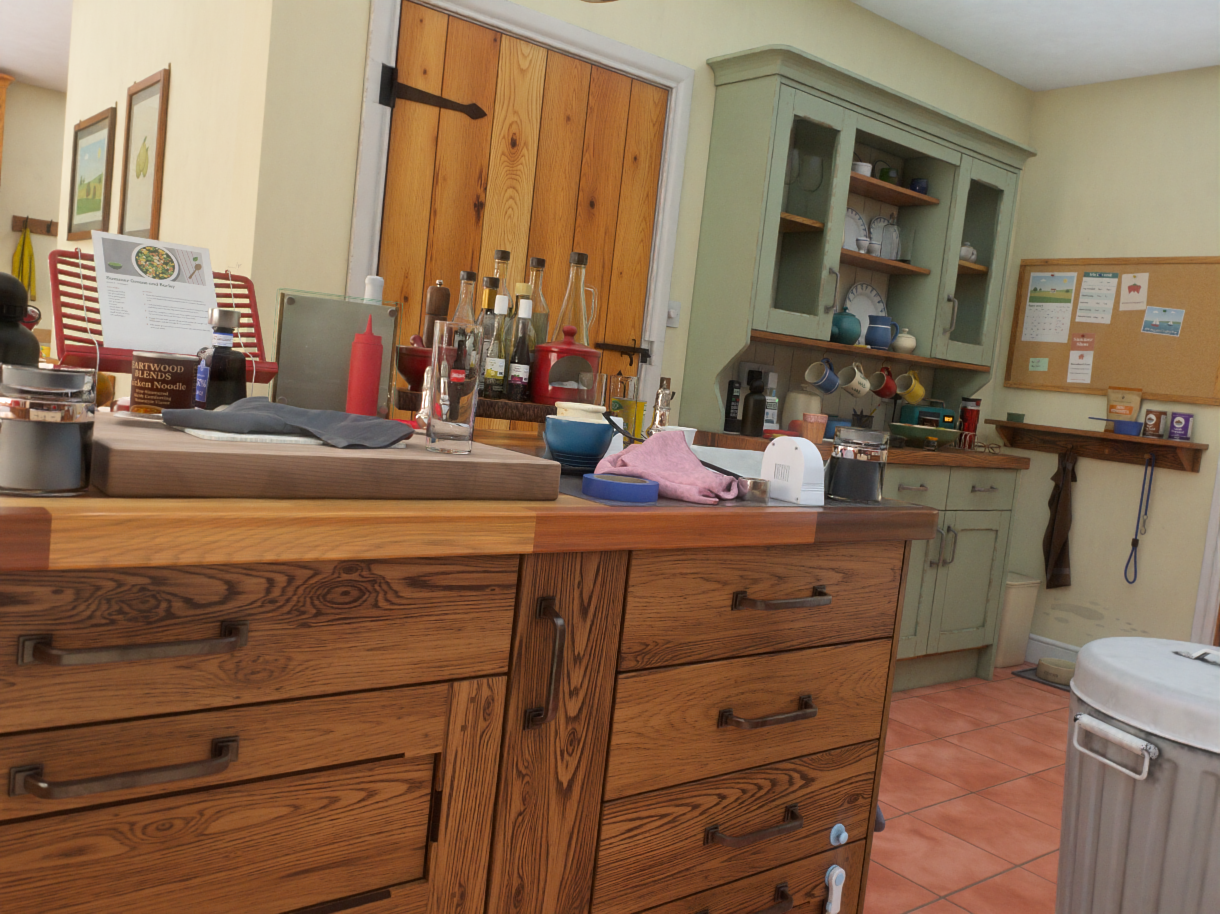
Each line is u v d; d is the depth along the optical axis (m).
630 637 1.244
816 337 3.483
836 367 3.965
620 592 1.225
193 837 0.948
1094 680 1.600
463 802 1.122
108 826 0.900
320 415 1.161
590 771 1.231
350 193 2.681
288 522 0.920
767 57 3.209
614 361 3.300
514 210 2.996
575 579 1.179
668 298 3.383
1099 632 4.296
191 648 0.879
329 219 2.655
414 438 1.296
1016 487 4.063
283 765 0.985
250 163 2.576
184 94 3.015
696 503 1.302
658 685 1.284
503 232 2.983
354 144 2.671
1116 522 4.258
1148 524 4.159
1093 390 4.329
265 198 2.546
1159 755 1.482
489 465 1.131
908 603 3.719
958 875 2.382
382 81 2.693
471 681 1.108
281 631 0.966
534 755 1.175
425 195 2.814
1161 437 4.061
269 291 2.582
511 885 1.178
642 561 1.240
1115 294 4.277
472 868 1.141
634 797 1.284
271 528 0.911
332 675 1.005
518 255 3.024
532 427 3.134
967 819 2.712
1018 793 2.938
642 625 1.254
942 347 3.944
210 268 1.750
